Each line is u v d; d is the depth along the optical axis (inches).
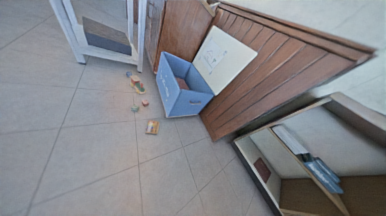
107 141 19.41
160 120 29.86
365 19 12.67
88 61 29.78
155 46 34.44
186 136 31.28
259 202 29.76
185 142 29.52
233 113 28.92
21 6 29.73
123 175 17.45
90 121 20.06
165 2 25.17
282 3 19.27
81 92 22.81
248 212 25.69
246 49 23.84
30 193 11.95
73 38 23.05
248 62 23.57
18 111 15.72
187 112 33.64
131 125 24.07
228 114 30.42
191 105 30.35
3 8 26.09
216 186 25.63
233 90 28.57
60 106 19.03
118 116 23.80
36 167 13.32
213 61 32.17
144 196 17.14
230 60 27.24
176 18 28.59
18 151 13.38
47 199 12.27
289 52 18.33
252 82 24.07
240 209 25.05
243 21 25.43
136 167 19.19
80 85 23.75
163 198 18.33
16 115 15.34
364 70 23.80
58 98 19.69
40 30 27.80
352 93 25.22
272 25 19.93
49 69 22.34
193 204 20.27
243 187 30.21
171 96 26.09
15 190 11.59
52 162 14.28
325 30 15.25
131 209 15.39
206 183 24.70
